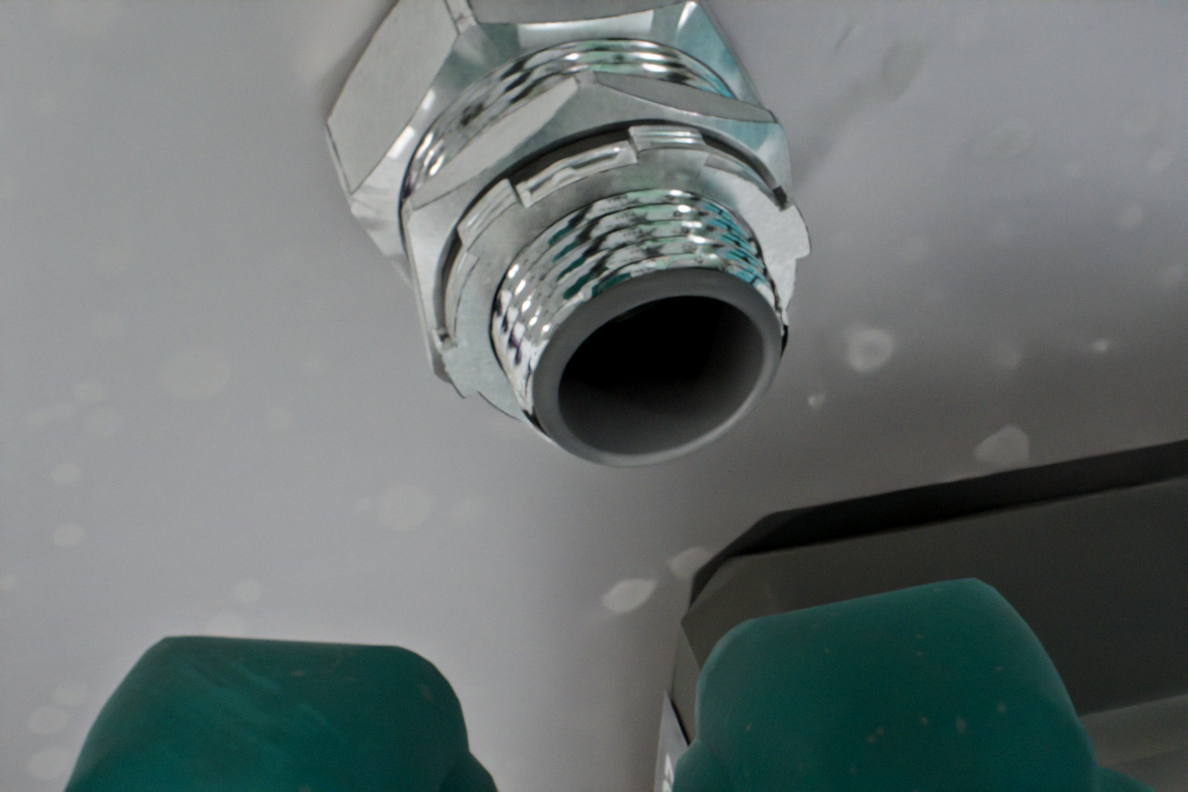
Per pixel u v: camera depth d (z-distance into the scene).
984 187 0.247
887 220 0.246
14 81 0.203
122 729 0.115
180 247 0.219
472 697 0.271
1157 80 0.245
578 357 0.210
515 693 0.273
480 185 0.197
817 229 0.243
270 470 0.240
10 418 0.225
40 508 0.233
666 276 0.193
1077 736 0.116
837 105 0.234
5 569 0.237
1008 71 0.238
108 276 0.219
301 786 0.112
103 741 0.115
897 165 0.241
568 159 0.196
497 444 0.248
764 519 0.268
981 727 0.115
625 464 0.203
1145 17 0.239
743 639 0.121
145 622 0.248
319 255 0.225
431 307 0.203
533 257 0.197
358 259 0.227
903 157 0.241
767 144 0.204
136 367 0.226
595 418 0.205
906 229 0.247
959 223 0.249
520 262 0.197
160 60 0.206
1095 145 0.248
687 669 0.263
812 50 0.229
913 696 0.115
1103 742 0.252
